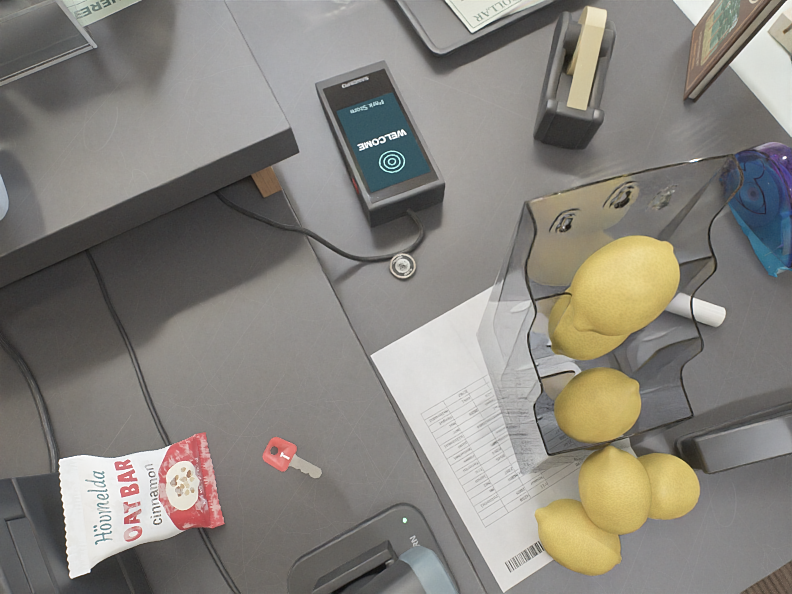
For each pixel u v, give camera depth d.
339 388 0.449
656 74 0.590
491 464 0.483
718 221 0.545
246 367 0.453
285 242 0.482
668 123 0.574
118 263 0.476
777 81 0.588
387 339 0.512
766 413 0.488
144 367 0.452
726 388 0.502
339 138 0.529
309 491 0.428
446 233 0.540
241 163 0.408
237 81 0.407
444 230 0.541
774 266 0.518
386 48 0.596
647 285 0.300
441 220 0.543
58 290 0.469
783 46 0.600
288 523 0.422
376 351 0.508
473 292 0.524
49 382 0.448
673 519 0.472
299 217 0.543
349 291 0.524
